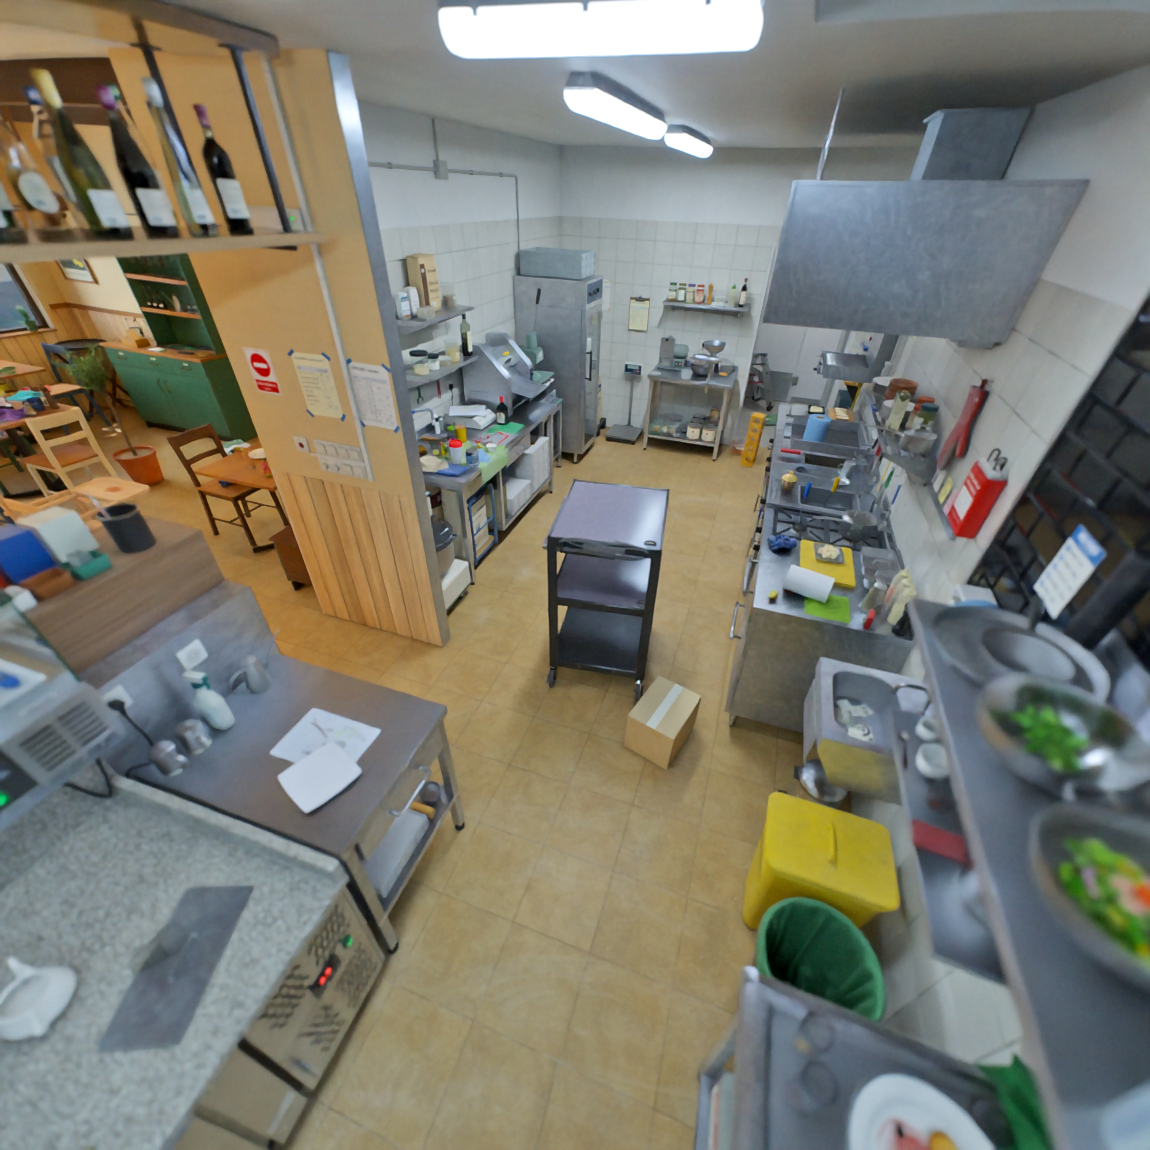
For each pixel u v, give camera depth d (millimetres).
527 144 4603
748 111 2668
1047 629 1233
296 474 2956
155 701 1743
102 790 1616
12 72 2344
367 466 2727
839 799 2340
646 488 3033
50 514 1653
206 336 5682
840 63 1685
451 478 3456
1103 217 1682
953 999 1500
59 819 1528
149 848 1537
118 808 1631
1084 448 1477
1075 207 1858
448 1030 1890
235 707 1944
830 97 2261
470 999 1960
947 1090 1156
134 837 1562
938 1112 1113
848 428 4310
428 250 3655
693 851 2416
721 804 2605
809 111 2640
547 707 3065
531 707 3062
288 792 1665
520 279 4829
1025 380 1889
